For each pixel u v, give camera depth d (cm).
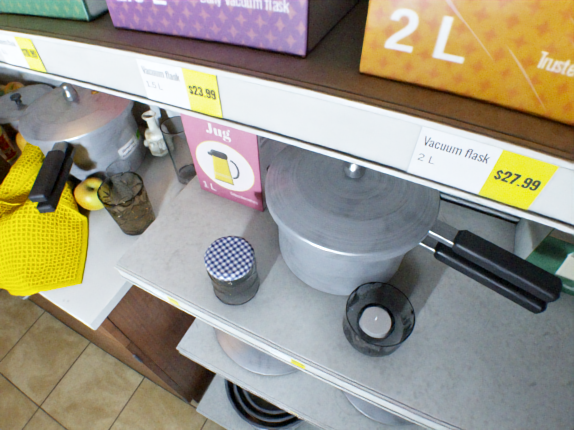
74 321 93.5
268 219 59.0
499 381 41.1
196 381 115.4
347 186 42.5
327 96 14.5
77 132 64.4
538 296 34.9
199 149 55.4
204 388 125.4
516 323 45.9
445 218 58.4
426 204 41.8
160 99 19.8
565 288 47.8
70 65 21.5
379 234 38.9
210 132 51.1
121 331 68.9
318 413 73.4
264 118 17.4
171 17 17.9
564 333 44.6
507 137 12.5
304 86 15.1
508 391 40.3
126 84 20.4
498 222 57.6
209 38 17.9
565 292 48.4
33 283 61.1
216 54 17.1
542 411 38.4
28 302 151.5
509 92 13.1
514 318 46.4
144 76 19.0
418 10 12.5
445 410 39.3
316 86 15.0
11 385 127.4
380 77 15.2
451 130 13.0
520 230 53.7
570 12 10.3
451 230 40.1
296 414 75.3
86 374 131.1
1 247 62.6
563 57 11.3
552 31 10.9
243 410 111.3
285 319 47.4
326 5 16.7
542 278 34.8
